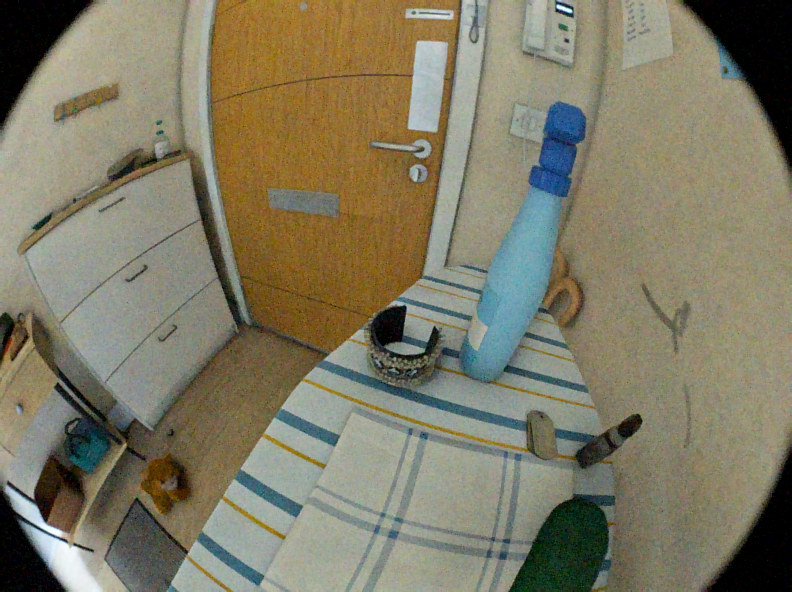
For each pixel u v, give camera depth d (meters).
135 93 0.424
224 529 0.125
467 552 0.130
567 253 0.538
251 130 0.700
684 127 0.113
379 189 0.721
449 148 0.569
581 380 0.259
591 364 0.338
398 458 0.191
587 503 0.141
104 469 0.464
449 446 0.200
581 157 0.461
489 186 0.608
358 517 0.151
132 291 0.664
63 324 0.374
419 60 0.451
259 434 0.958
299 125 0.654
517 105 0.445
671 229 0.183
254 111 0.650
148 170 0.569
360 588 0.107
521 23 0.296
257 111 0.649
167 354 0.888
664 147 0.170
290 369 1.243
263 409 1.053
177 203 0.760
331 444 0.199
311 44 0.469
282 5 0.370
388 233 0.803
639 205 0.255
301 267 1.022
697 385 0.114
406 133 0.593
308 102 0.599
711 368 0.100
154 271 0.749
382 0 0.344
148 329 0.770
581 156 0.460
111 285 0.565
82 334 0.459
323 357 1.324
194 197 0.830
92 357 0.506
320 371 0.257
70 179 0.336
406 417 0.225
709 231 0.113
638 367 0.220
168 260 0.804
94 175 0.441
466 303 0.361
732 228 0.076
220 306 1.176
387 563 0.124
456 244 0.745
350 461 0.186
